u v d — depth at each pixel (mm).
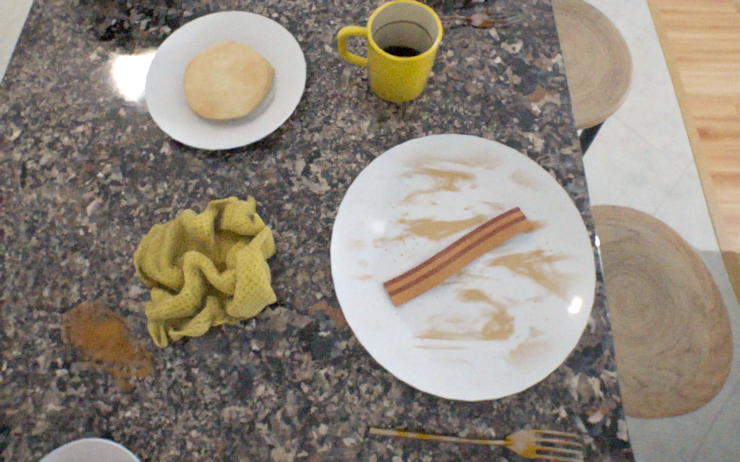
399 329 449
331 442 420
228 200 484
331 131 552
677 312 705
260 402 435
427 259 472
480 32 606
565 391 430
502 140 541
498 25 606
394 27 546
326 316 466
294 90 557
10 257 499
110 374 448
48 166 544
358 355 450
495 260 479
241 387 441
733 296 1301
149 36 619
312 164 535
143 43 614
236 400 436
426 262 472
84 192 529
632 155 1493
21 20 1808
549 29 605
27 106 579
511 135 543
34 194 529
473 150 518
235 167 536
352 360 448
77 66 602
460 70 582
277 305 472
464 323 455
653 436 1166
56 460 402
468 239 486
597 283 471
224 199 483
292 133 552
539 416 422
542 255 478
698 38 1679
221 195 522
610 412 421
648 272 733
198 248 492
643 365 676
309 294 475
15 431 429
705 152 1489
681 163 1476
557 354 426
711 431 1173
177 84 577
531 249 483
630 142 1512
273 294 437
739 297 1297
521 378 420
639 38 1684
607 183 1456
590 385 431
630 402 654
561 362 421
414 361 432
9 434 428
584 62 902
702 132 1519
